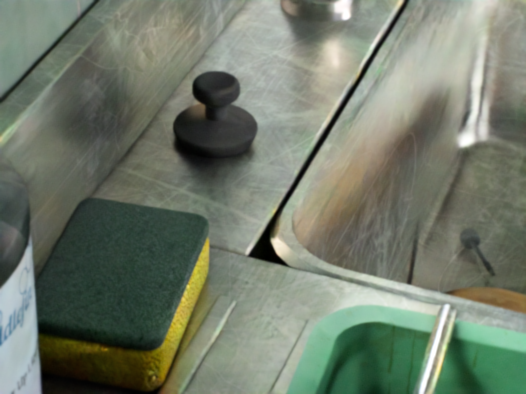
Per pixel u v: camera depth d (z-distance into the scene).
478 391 0.633
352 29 0.956
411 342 0.631
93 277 0.699
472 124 1.277
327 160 0.843
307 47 0.936
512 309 0.970
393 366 0.639
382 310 0.636
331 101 0.887
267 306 0.736
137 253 0.714
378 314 0.634
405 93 1.001
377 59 0.929
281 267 0.761
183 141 0.836
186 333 0.718
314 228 0.841
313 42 0.941
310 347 0.616
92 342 0.675
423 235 1.180
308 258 0.769
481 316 0.736
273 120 0.869
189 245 0.720
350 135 0.874
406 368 0.638
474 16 1.198
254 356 0.707
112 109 0.803
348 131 0.869
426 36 1.026
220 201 0.804
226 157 0.837
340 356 0.629
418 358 0.634
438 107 1.135
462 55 1.185
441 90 1.130
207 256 0.743
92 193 0.802
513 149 1.282
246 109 0.877
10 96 0.711
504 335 0.626
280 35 0.947
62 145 0.751
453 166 1.256
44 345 0.681
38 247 0.751
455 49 1.148
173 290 0.693
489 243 1.176
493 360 0.624
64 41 0.753
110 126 0.805
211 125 0.839
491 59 1.245
